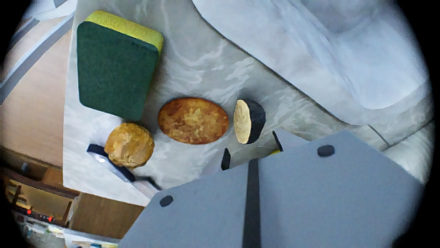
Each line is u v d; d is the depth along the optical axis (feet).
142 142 0.777
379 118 0.812
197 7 0.485
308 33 0.729
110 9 0.490
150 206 0.282
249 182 0.212
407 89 0.701
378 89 0.800
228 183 0.250
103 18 0.465
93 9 0.486
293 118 0.835
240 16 0.502
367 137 0.947
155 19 0.518
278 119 0.841
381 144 1.001
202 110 0.756
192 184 0.293
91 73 0.529
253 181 0.210
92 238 3.267
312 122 0.856
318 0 0.853
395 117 0.825
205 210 0.215
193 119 0.794
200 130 0.847
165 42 0.572
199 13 0.508
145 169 1.205
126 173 1.174
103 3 0.477
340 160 0.192
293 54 0.587
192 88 0.709
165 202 0.262
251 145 0.997
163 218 0.236
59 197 6.968
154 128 0.889
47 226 6.759
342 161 0.189
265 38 0.549
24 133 5.363
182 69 0.646
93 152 0.962
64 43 3.233
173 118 0.790
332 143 0.229
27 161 6.558
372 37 0.873
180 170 1.213
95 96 0.597
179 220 0.218
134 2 0.480
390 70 0.777
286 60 0.604
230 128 0.889
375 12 0.861
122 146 0.733
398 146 0.975
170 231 0.204
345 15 0.898
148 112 0.807
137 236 0.219
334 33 0.976
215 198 0.230
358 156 0.183
